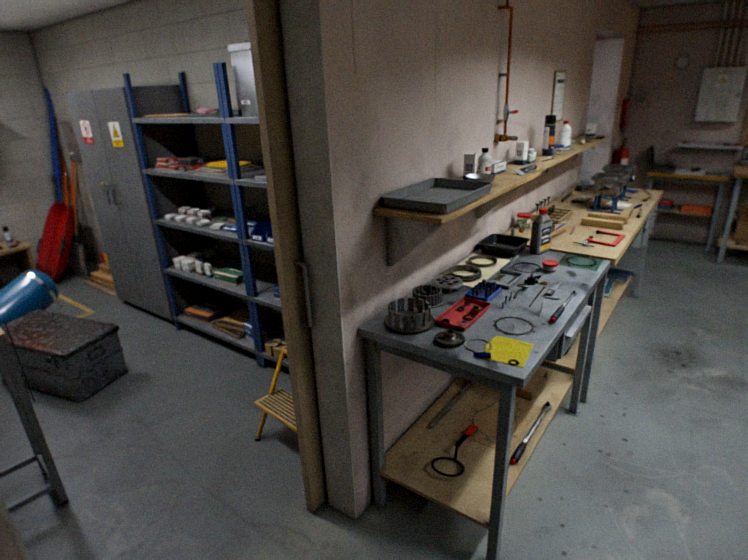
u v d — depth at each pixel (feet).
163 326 12.578
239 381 10.062
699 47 15.171
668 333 11.187
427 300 6.212
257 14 4.441
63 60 14.272
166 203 11.631
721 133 15.577
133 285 13.085
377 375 6.038
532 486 7.141
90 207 16.422
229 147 8.765
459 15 6.326
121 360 10.368
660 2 14.723
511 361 4.963
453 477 6.440
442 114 6.467
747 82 14.743
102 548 6.397
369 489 6.866
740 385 9.188
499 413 5.057
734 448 7.640
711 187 16.238
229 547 6.369
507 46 7.743
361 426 6.341
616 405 8.817
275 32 4.650
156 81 11.829
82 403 9.514
